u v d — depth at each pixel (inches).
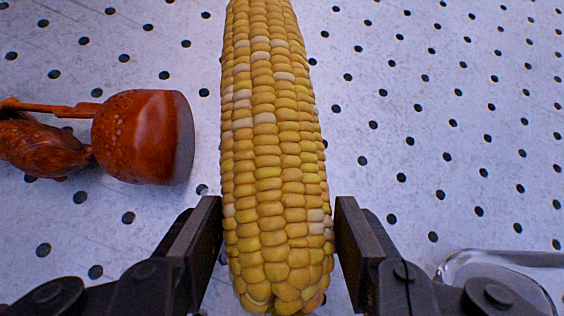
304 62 4.47
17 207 4.45
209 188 5.02
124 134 3.48
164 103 3.77
